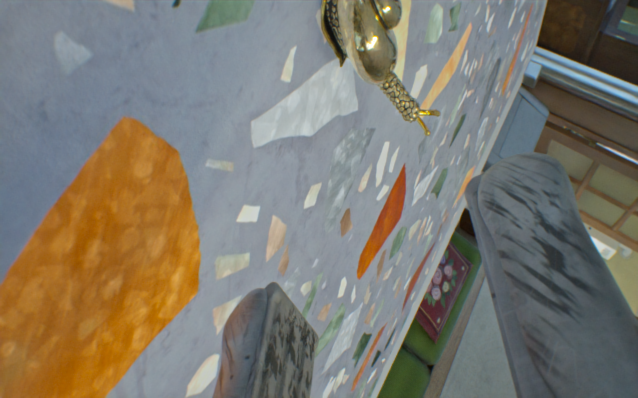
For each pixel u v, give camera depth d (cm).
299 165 14.1
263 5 10.0
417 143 24.6
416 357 221.8
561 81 52.7
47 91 6.6
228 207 11.6
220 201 11.2
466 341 239.7
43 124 6.7
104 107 7.5
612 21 249.9
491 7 27.8
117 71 7.5
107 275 8.9
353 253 21.9
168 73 8.4
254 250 13.6
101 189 8.1
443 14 20.6
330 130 15.0
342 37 11.4
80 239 8.1
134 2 7.3
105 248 8.6
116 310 9.5
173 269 10.6
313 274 18.4
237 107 10.5
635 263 575.5
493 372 230.2
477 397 228.1
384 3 10.9
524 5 37.3
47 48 6.4
